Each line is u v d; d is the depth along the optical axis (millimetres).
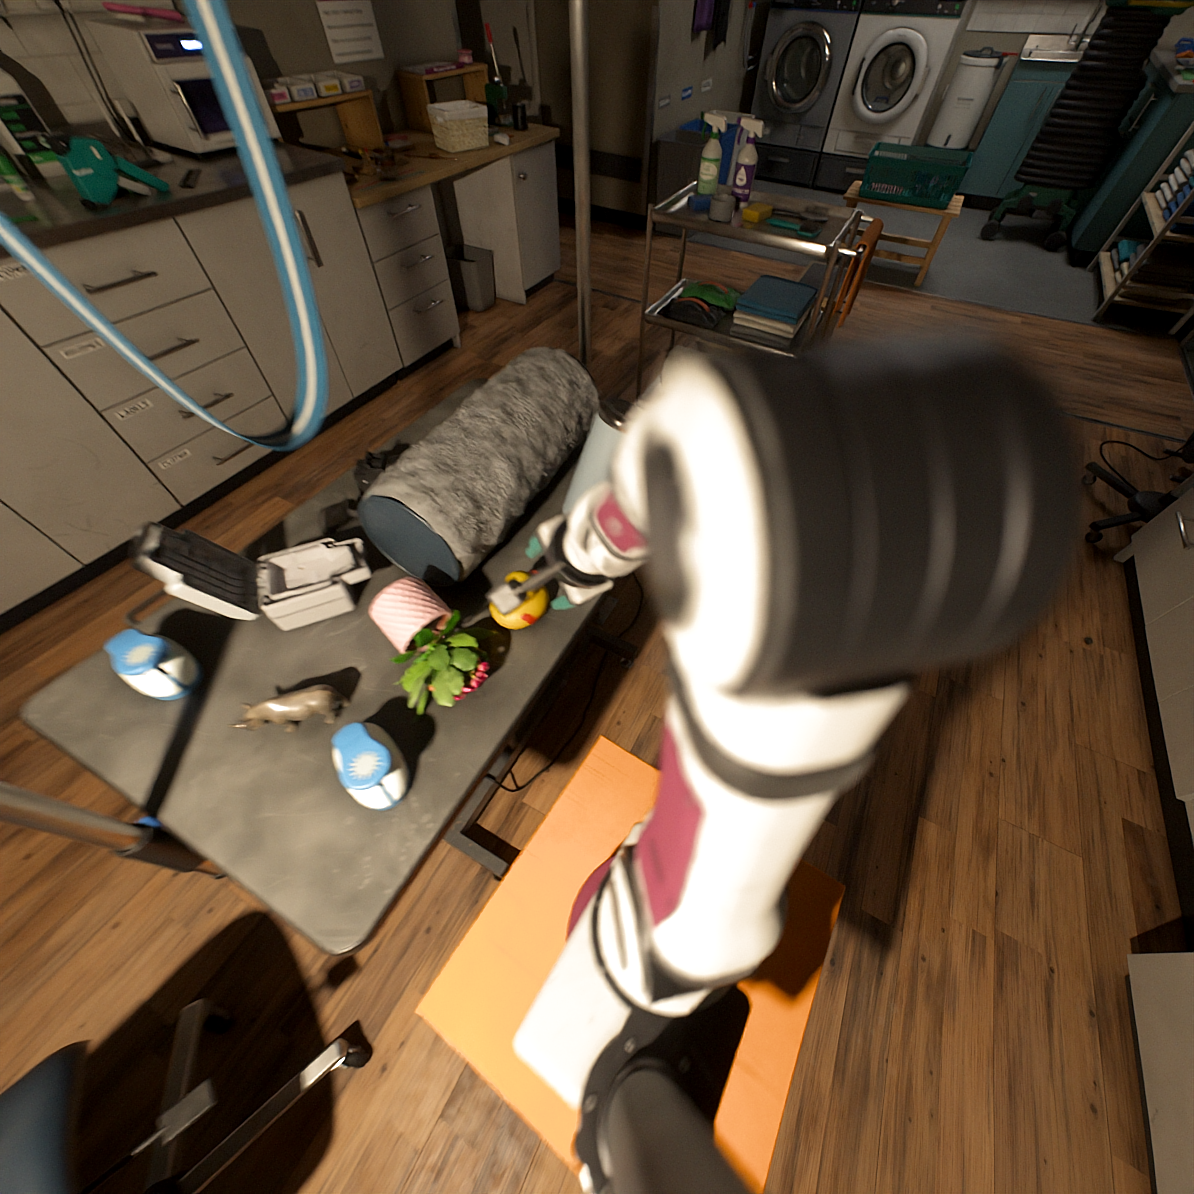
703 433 84
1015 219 4483
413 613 681
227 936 1165
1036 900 1256
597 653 1656
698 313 1966
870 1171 977
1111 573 1936
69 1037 1066
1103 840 1348
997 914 1234
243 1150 902
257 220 1738
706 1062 349
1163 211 3191
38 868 1244
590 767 663
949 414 79
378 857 596
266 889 573
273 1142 979
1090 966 1182
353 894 572
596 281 3453
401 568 839
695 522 88
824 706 104
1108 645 1731
